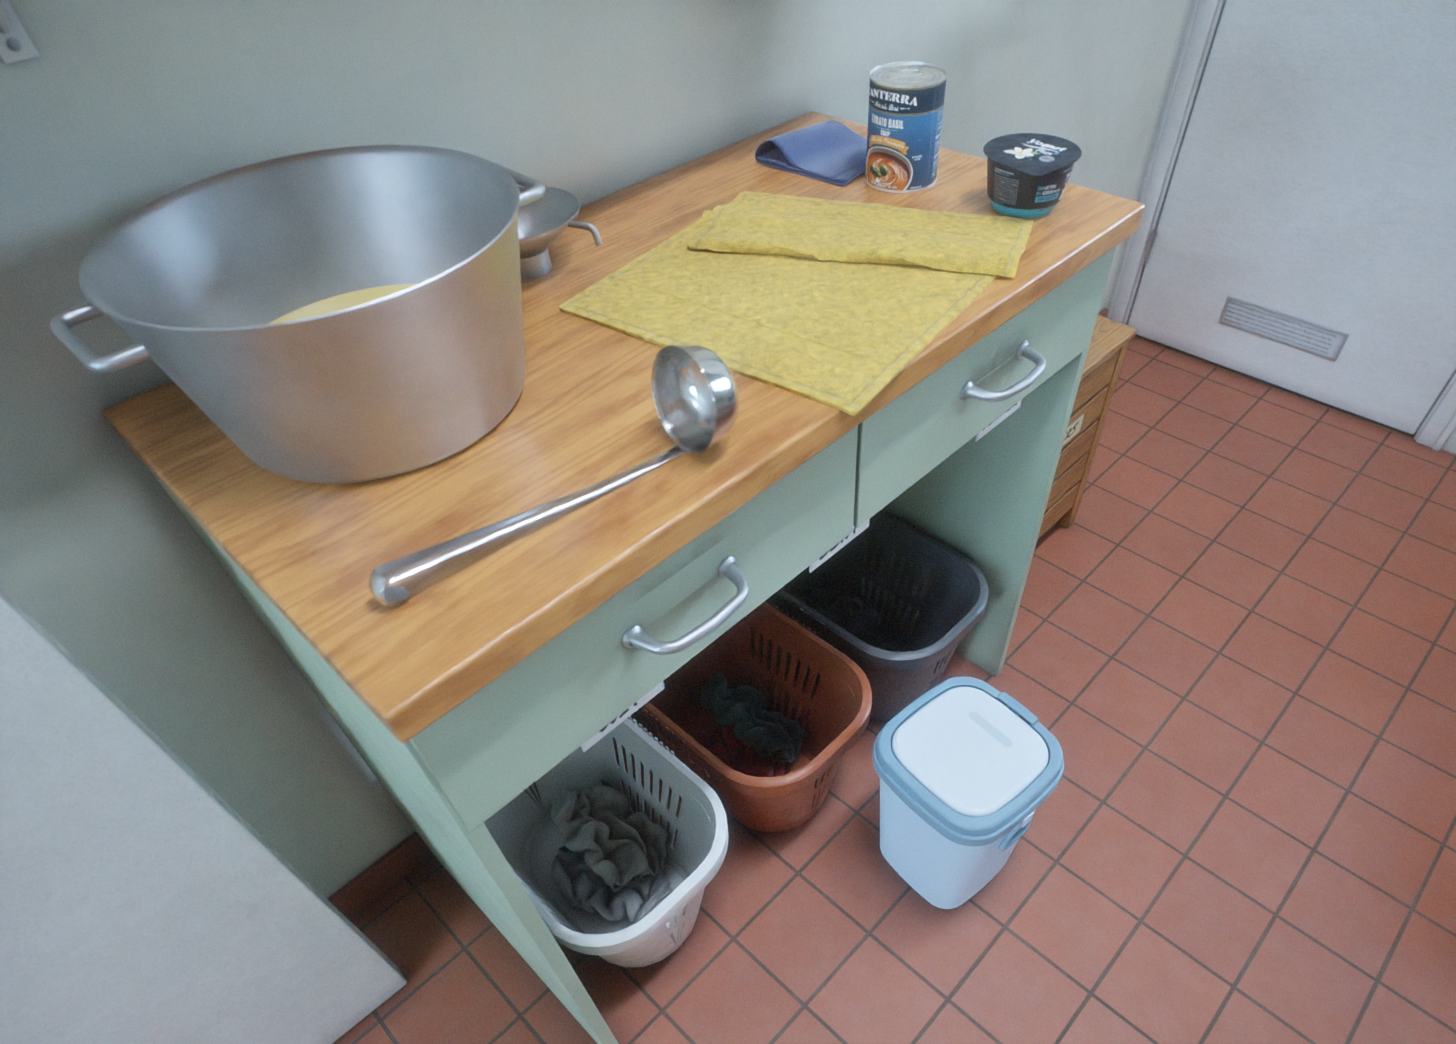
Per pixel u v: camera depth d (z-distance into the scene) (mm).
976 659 1647
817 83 1195
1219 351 2276
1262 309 2138
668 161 1080
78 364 740
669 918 1093
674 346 637
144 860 844
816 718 1458
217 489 682
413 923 1354
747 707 1456
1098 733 1544
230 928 972
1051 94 1642
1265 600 1741
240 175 717
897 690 1452
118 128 681
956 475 1399
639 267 899
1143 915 1320
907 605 1616
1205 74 1938
